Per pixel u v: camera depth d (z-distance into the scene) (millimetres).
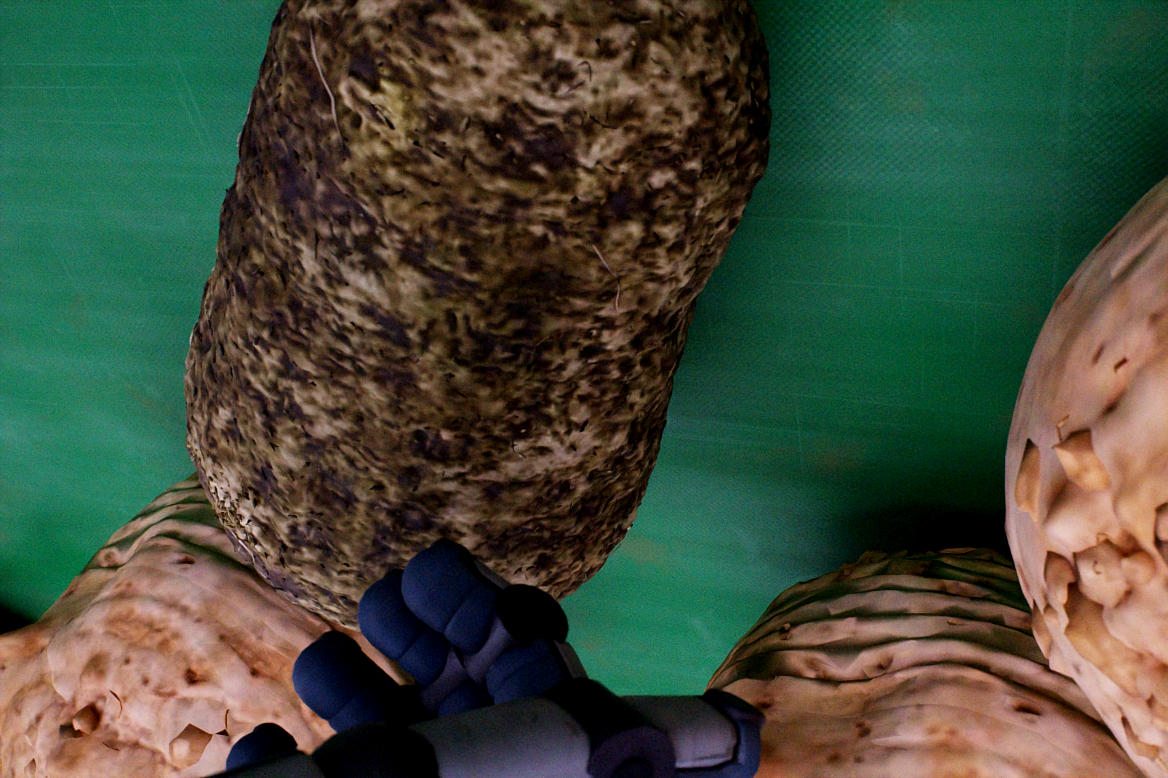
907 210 244
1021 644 237
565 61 167
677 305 202
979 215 239
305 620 286
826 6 221
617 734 142
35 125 309
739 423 300
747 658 265
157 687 274
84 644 285
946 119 228
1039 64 215
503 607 177
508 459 205
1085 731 225
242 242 203
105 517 435
